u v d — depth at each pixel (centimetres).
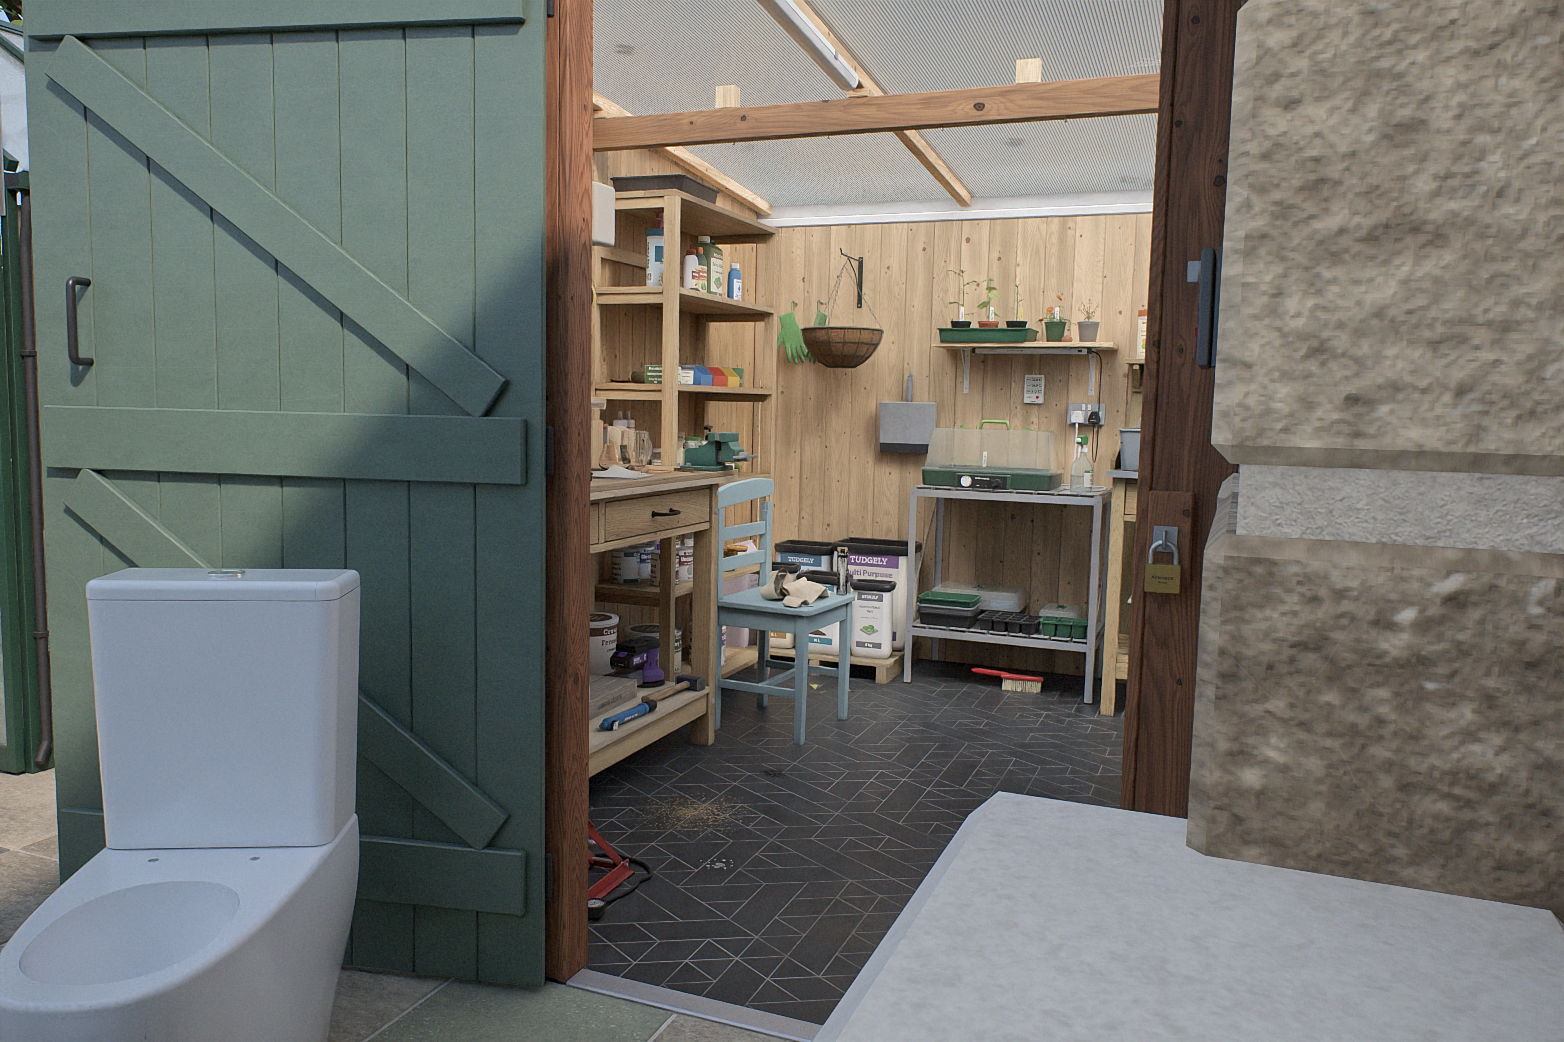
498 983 229.3
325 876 186.9
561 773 225.6
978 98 351.2
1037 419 501.7
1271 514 17.2
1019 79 346.3
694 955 242.6
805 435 542.9
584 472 225.1
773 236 472.8
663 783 350.9
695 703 380.7
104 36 220.7
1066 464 498.5
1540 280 15.4
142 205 223.9
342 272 215.5
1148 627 181.4
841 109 367.7
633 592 409.2
